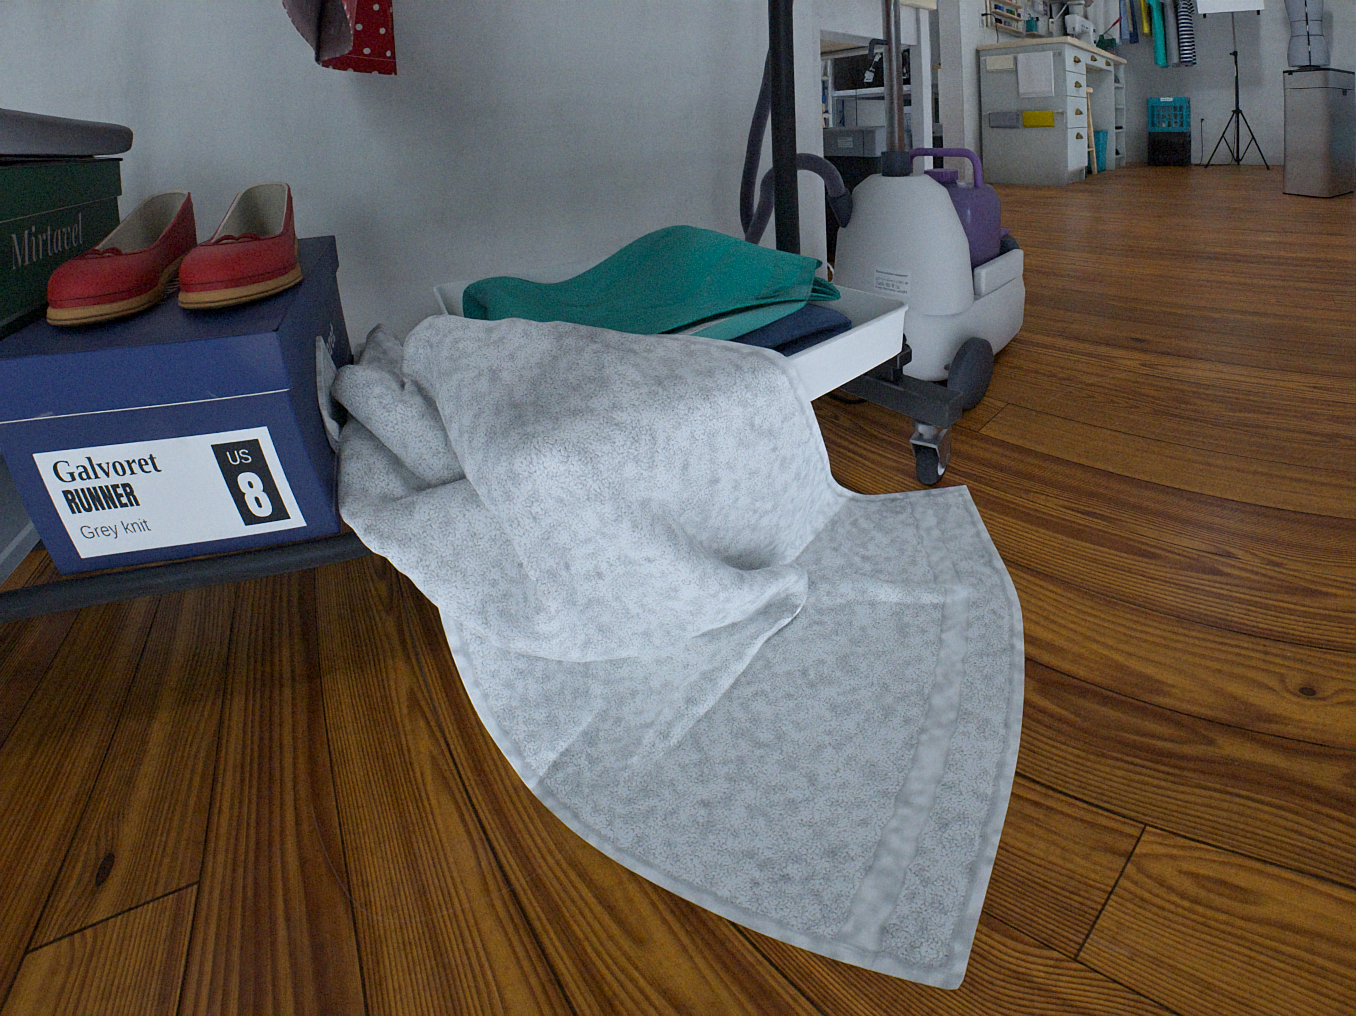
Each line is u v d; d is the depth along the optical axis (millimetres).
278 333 163
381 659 197
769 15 599
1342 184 1950
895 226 720
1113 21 4018
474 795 124
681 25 905
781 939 76
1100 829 122
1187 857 86
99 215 167
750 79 1021
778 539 362
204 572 96
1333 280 924
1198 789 125
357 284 527
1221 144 3816
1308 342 675
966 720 222
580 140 777
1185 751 156
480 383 265
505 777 145
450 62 624
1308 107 1991
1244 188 2430
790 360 355
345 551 163
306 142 479
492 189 675
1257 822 88
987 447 567
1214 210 1905
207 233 370
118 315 108
